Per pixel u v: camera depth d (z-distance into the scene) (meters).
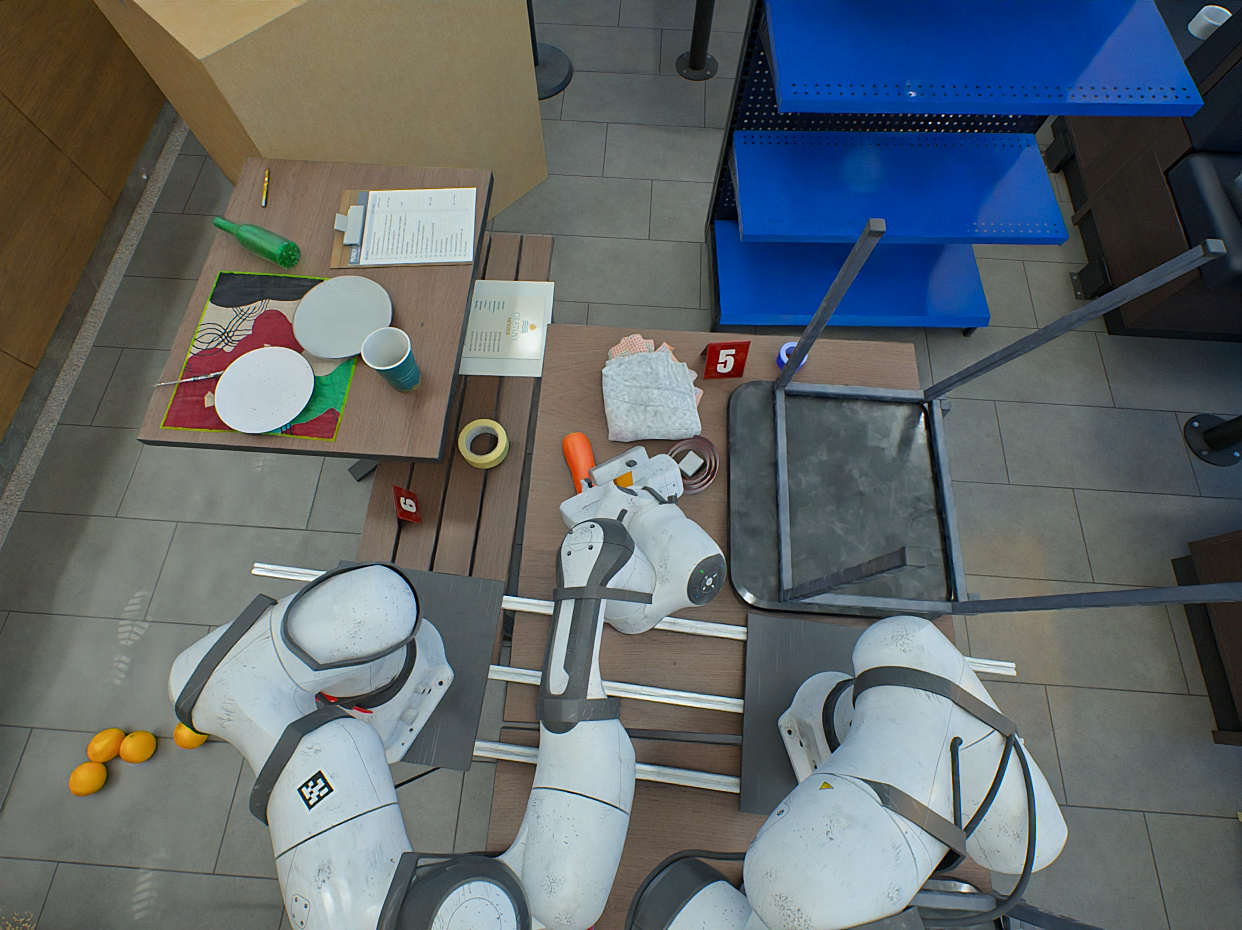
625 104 2.522
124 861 1.525
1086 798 1.584
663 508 0.821
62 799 1.576
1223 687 1.637
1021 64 1.304
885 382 1.179
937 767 0.517
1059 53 1.317
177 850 1.534
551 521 1.070
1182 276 1.817
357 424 1.185
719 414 1.149
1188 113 1.281
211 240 2.253
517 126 2.069
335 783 0.543
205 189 2.344
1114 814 1.570
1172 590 0.708
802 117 1.737
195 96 1.612
